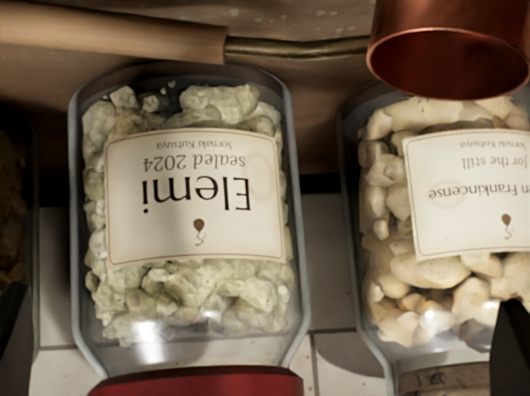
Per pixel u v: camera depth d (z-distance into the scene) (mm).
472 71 338
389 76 333
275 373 368
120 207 372
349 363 515
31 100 420
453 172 395
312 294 524
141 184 371
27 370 149
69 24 322
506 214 390
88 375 504
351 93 437
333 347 517
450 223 390
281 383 368
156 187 369
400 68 337
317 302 523
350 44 317
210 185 370
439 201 393
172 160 372
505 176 395
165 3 345
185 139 374
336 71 413
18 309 142
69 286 517
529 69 308
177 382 354
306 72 412
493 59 334
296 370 512
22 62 383
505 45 332
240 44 320
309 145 500
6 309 141
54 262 520
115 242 370
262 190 380
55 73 395
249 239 370
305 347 516
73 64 388
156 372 359
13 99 417
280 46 318
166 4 346
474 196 391
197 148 374
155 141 374
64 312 513
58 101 423
